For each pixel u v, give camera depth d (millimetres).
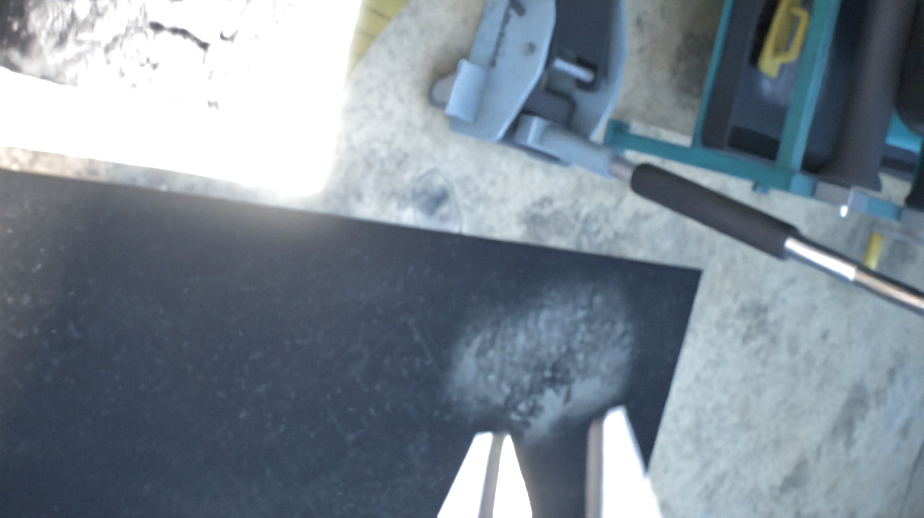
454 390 1962
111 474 1551
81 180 1418
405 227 1799
